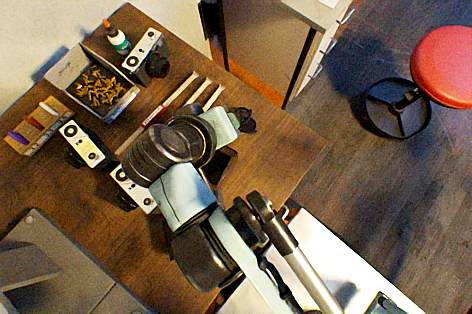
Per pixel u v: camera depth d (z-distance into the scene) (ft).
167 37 2.006
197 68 1.943
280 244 0.585
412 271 4.240
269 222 0.575
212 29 5.332
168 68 1.844
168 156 0.681
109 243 1.625
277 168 1.763
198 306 1.546
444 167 4.686
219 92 1.862
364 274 2.184
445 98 3.111
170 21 2.715
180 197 0.661
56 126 1.770
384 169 4.658
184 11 2.798
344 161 4.682
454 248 4.341
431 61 3.171
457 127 4.884
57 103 1.770
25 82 1.865
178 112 1.062
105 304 1.488
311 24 2.455
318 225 2.277
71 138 1.551
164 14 2.580
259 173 1.752
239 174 1.748
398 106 4.445
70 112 1.794
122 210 1.677
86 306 1.472
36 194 1.693
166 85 1.904
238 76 5.073
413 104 4.661
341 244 2.241
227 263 0.627
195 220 0.648
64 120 1.795
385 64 5.196
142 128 1.786
